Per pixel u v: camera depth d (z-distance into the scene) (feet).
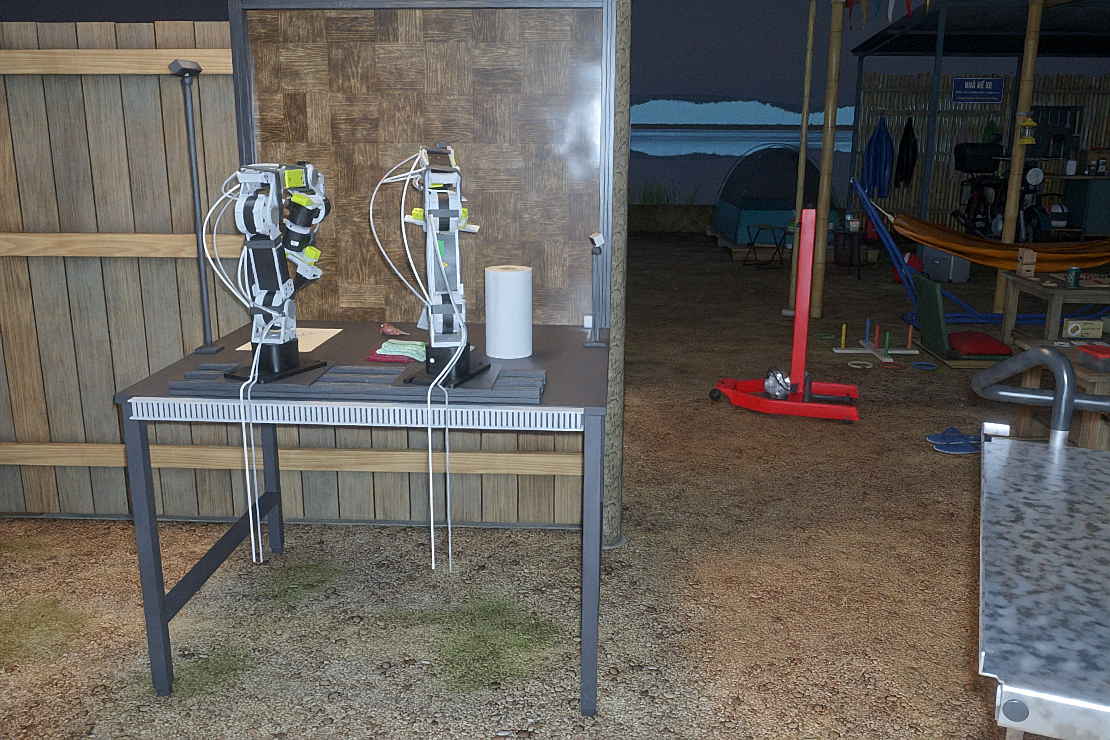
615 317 10.019
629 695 7.852
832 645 8.623
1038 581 3.369
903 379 17.770
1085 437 12.498
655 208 42.961
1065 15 32.240
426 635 8.762
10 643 8.569
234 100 9.942
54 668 8.181
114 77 9.928
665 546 10.649
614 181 9.662
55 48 9.877
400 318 9.828
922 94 39.756
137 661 8.300
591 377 7.696
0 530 10.956
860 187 21.399
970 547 10.651
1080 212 38.853
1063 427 4.843
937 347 19.591
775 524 11.252
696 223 42.509
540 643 8.637
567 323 9.720
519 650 8.519
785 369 18.460
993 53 39.093
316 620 9.014
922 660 8.382
